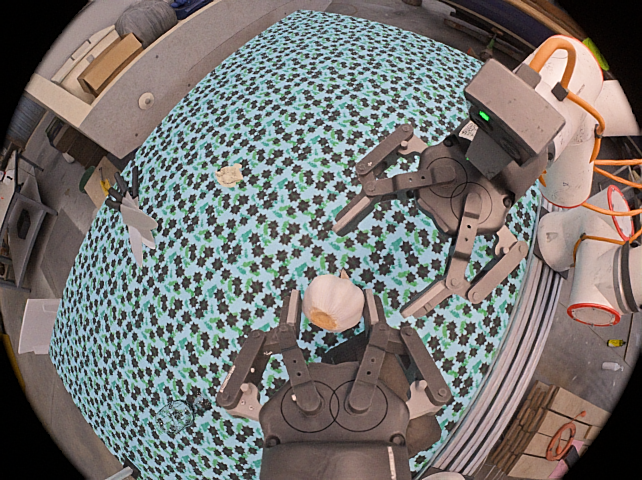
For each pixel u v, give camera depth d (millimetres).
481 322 417
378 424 98
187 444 378
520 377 352
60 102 404
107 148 607
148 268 500
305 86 617
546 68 98
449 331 420
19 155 1449
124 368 433
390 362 271
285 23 762
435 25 2016
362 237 484
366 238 483
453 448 326
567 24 1100
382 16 2086
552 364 1015
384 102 581
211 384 421
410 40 677
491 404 346
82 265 522
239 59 697
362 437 92
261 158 554
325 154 543
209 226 516
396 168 522
